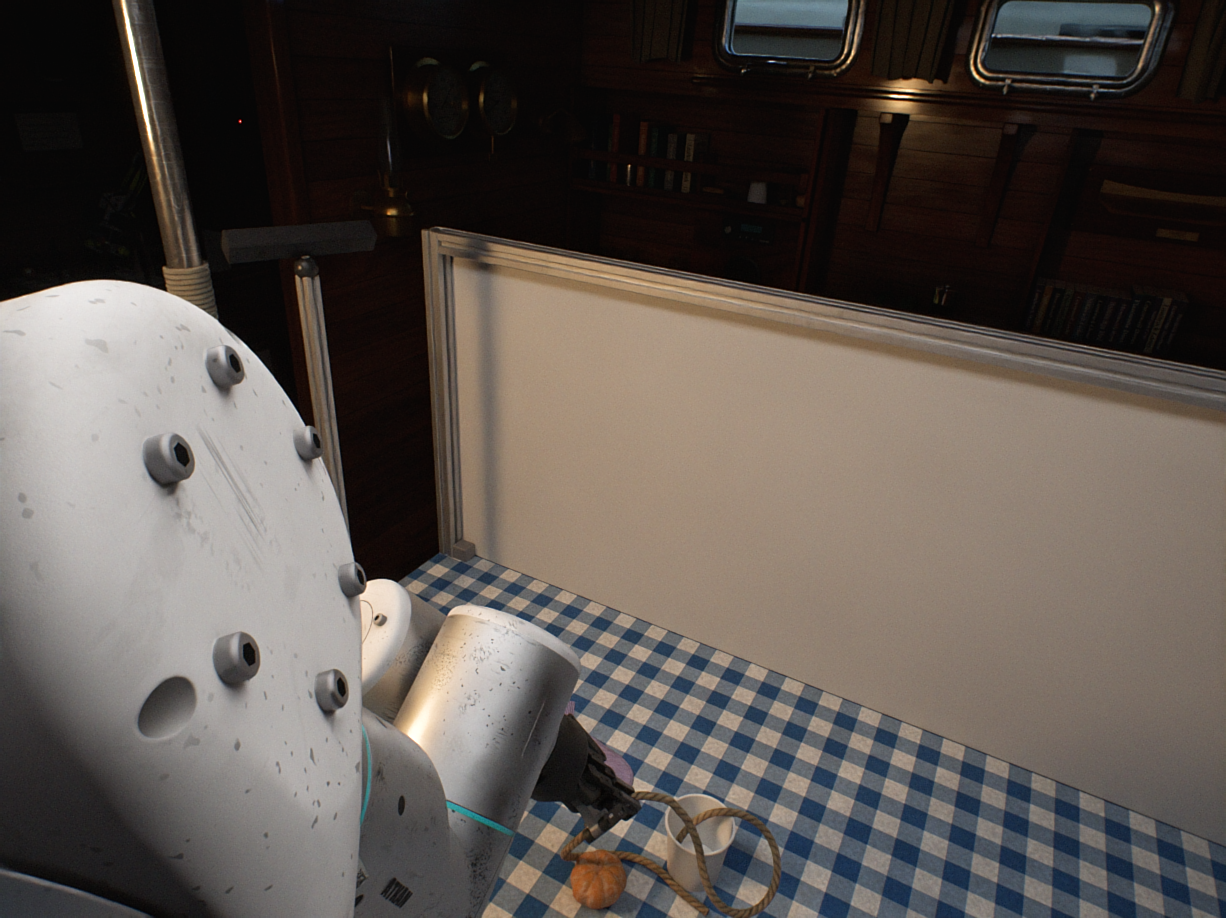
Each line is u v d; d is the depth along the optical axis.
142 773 0.100
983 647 0.992
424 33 2.030
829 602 1.076
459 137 2.226
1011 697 1.000
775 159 2.679
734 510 1.091
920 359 0.891
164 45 2.733
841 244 2.685
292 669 0.133
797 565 1.077
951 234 2.512
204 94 2.754
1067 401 0.835
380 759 0.324
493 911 0.815
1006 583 0.945
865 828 0.934
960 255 2.523
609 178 2.827
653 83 2.612
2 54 2.320
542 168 2.664
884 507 0.982
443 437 1.270
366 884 0.317
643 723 1.061
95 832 0.102
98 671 0.095
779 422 1.006
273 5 1.625
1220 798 0.922
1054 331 2.344
